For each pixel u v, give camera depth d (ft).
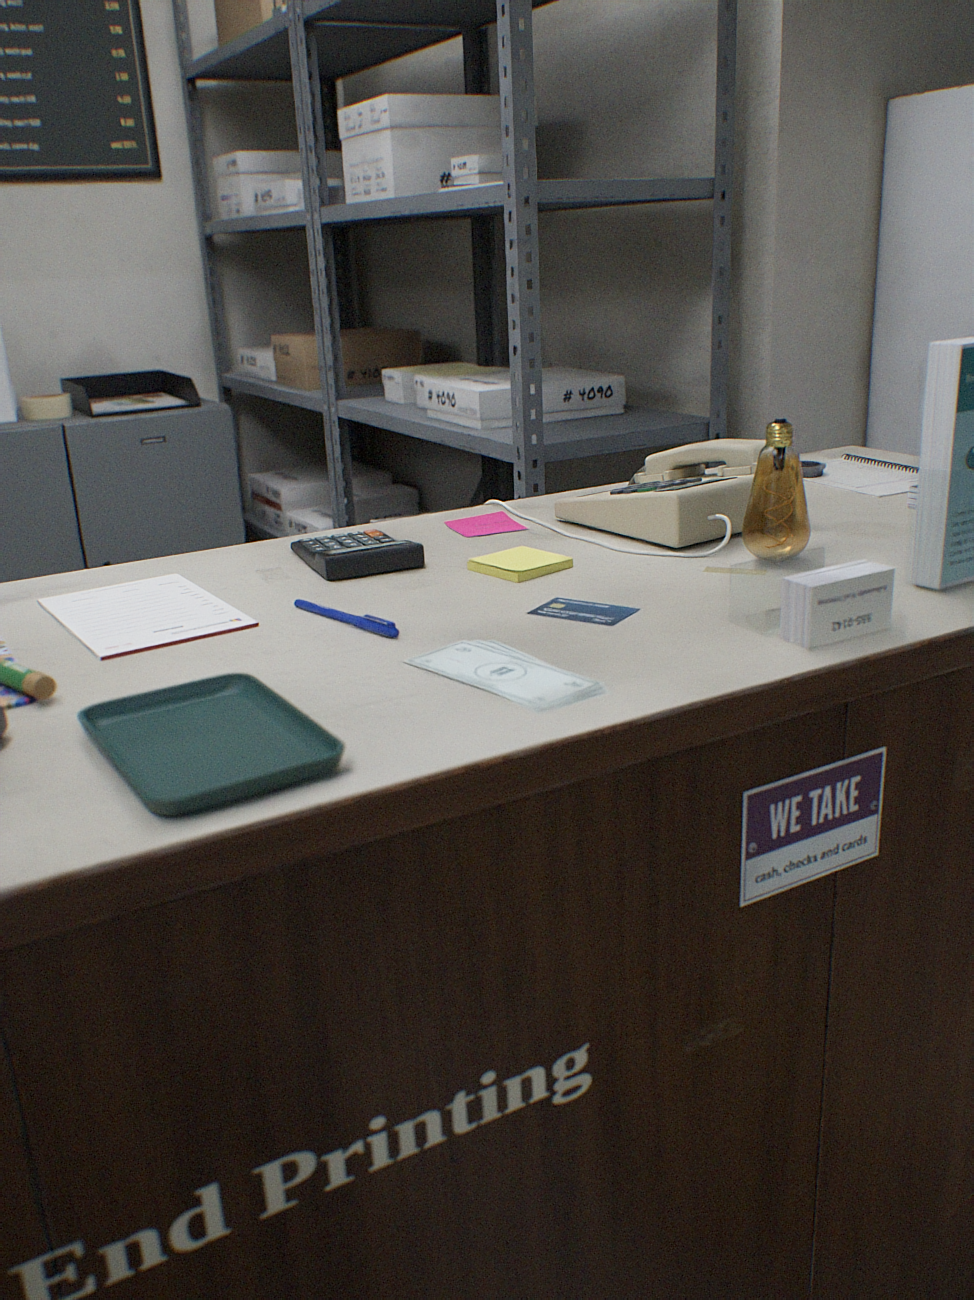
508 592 3.616
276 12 8.259
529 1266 3.084
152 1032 2.345
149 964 2.300
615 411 6.888
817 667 2.882
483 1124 2.860
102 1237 2.421
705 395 6.845
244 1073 2.479
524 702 2.735
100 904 2.127
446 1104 2.783
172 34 9.514
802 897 3.210
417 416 7.174
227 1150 2.513
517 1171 2.963
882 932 3.431
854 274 6.447
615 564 3.868
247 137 10.014
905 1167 3.844
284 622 3.428
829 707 3.052
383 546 3.902
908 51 6.205
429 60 8.857
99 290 9.778
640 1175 3.201
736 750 2.929
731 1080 3.279
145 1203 2.449
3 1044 2.201
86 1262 2.419
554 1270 3.137
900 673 3.026
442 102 6.831
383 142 6.851
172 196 9.853
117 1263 2.454
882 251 6.432
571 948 2.841
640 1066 3.079
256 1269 2.641
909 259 6.286
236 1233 2.586
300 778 2.364
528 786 2.534
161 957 2.309
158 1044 2.359
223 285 10.256
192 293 10.148
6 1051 2.275
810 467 4.986
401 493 9.150
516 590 3.633
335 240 10.487
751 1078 3.321
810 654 2.972
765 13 5.858
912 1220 3.957
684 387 6.998
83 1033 2.272
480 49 7.925
